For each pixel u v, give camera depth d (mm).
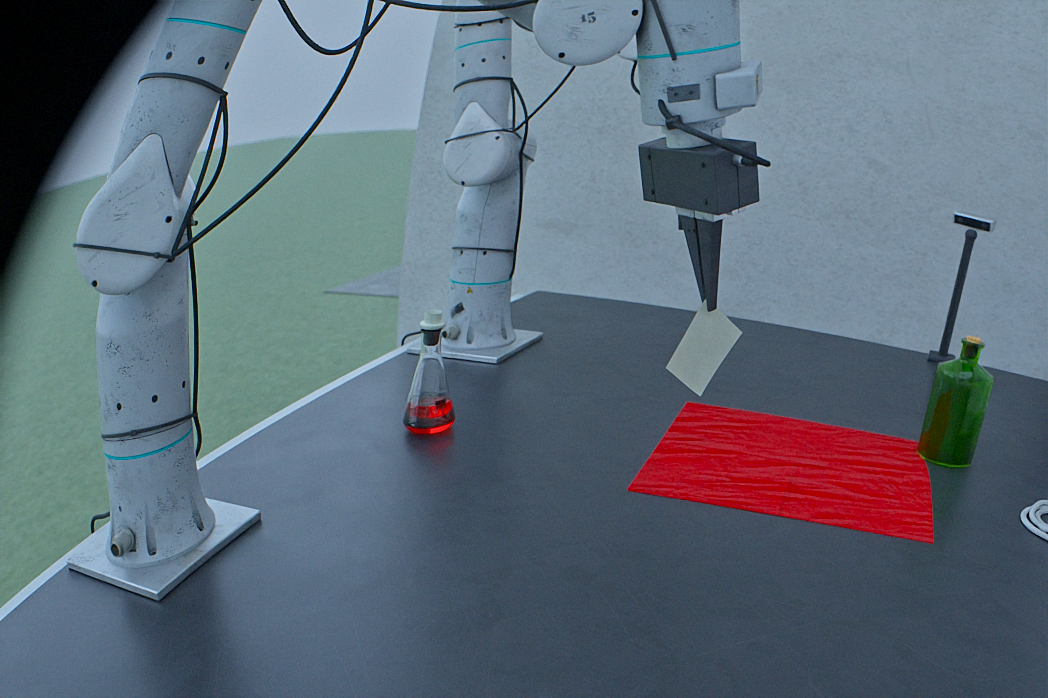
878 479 1266
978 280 1996
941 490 1283
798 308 2044
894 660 877
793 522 1091
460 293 1377
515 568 866
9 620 532
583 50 621
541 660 749
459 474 1020
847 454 1326
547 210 1918
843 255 1978
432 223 1919
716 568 956
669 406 1363
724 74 681
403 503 928
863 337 2075
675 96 684
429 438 1095
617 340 1642
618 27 618
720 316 905
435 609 772
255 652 642
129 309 558
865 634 907
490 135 1184
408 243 1943
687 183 762
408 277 1990
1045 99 1772
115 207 448
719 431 1306
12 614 540
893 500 1212
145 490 648
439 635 740
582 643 785
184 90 446
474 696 685
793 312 2049
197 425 714
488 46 1112
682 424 1302
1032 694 878
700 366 920
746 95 696
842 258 1981
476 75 1130
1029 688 886
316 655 667
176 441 668
